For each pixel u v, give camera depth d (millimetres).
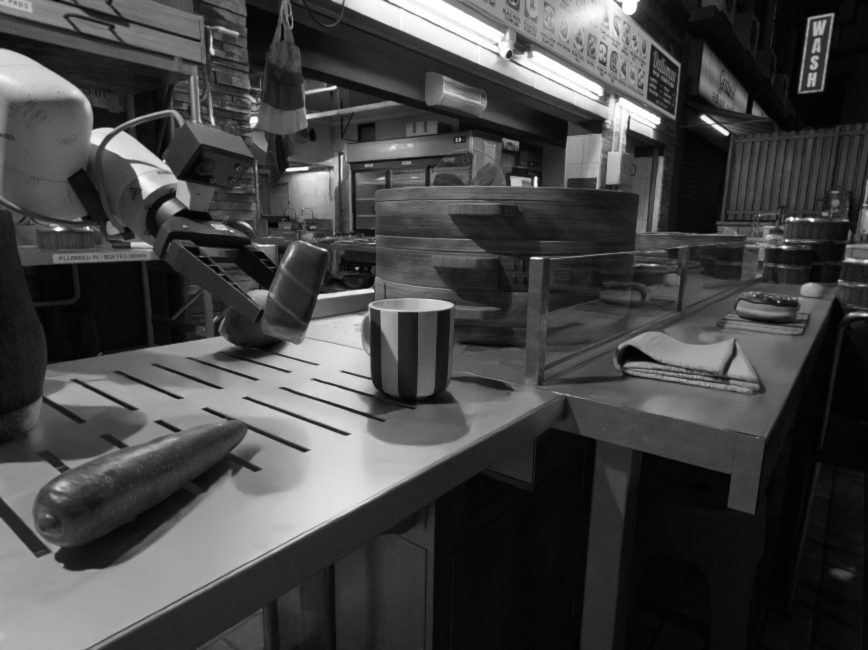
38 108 468
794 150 6347
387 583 795
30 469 371
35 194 504
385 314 504
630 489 559
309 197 8464
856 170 6031
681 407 524
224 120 2158
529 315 577
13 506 324
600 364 680
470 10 3121
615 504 565
